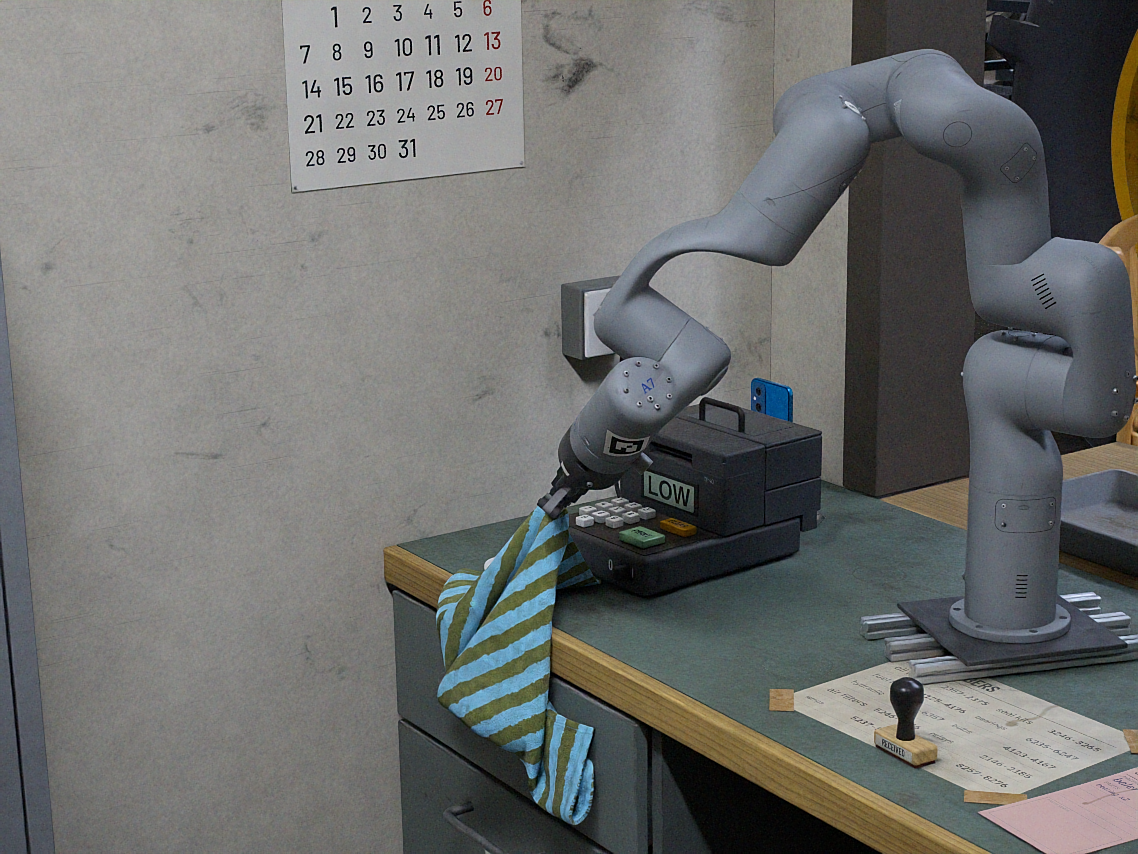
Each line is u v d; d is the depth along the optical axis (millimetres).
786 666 2143
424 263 2492
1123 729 1972
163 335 2319
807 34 2665
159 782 2439
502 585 2290
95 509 2318
